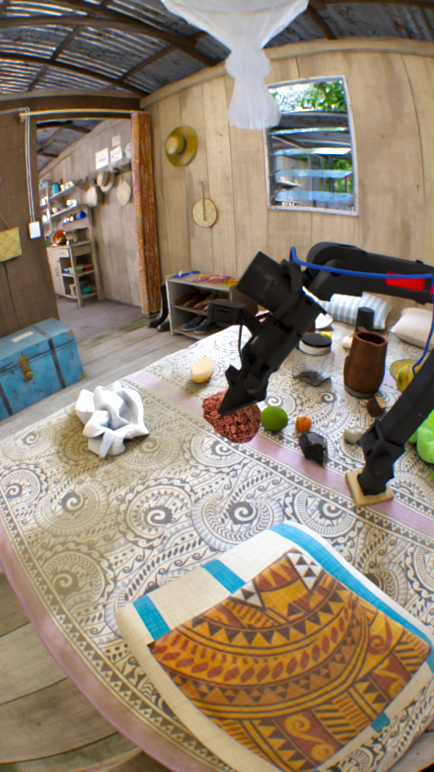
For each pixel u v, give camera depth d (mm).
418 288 307
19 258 1898
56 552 450
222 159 1821
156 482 605
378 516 473
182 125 1866
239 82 563
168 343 2494
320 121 2599
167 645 237
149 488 592
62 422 795
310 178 4641
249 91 575
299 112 2380
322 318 1306
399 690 121
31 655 531
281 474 606
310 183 4697
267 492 569
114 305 3591
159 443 711
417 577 335
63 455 683
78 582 401
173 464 652
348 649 204
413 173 1019
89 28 805
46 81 1454
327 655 205
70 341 1902
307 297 364
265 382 367
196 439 716
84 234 3693
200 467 640
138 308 3389
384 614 232
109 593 387
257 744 105
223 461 653
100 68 1418
